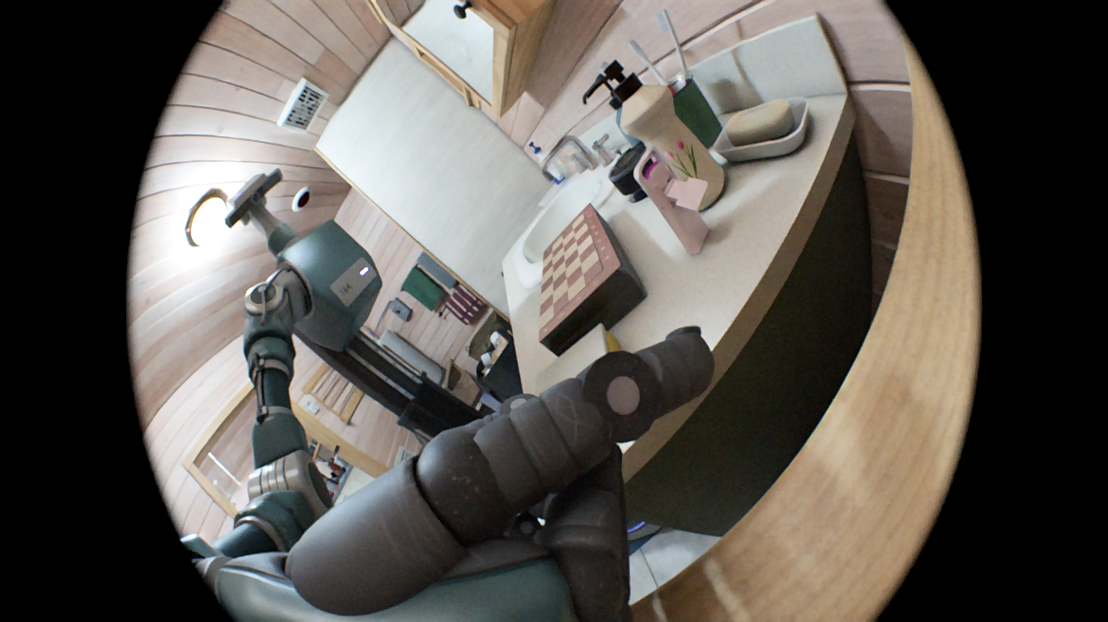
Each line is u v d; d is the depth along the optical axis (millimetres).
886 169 156
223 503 584
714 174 248
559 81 684
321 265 457
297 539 123
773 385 244
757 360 220
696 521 309
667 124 233
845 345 295
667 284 261
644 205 398
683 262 258
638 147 391
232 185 757
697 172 248
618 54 434
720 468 268
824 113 169
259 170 929
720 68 281
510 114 1268
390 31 1210
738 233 214
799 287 208
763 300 181
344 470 1989
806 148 179
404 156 1560
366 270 558
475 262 1899
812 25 122
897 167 136
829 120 161
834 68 137
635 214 405
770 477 349
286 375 299
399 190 1622
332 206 2129
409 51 1323
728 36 237
